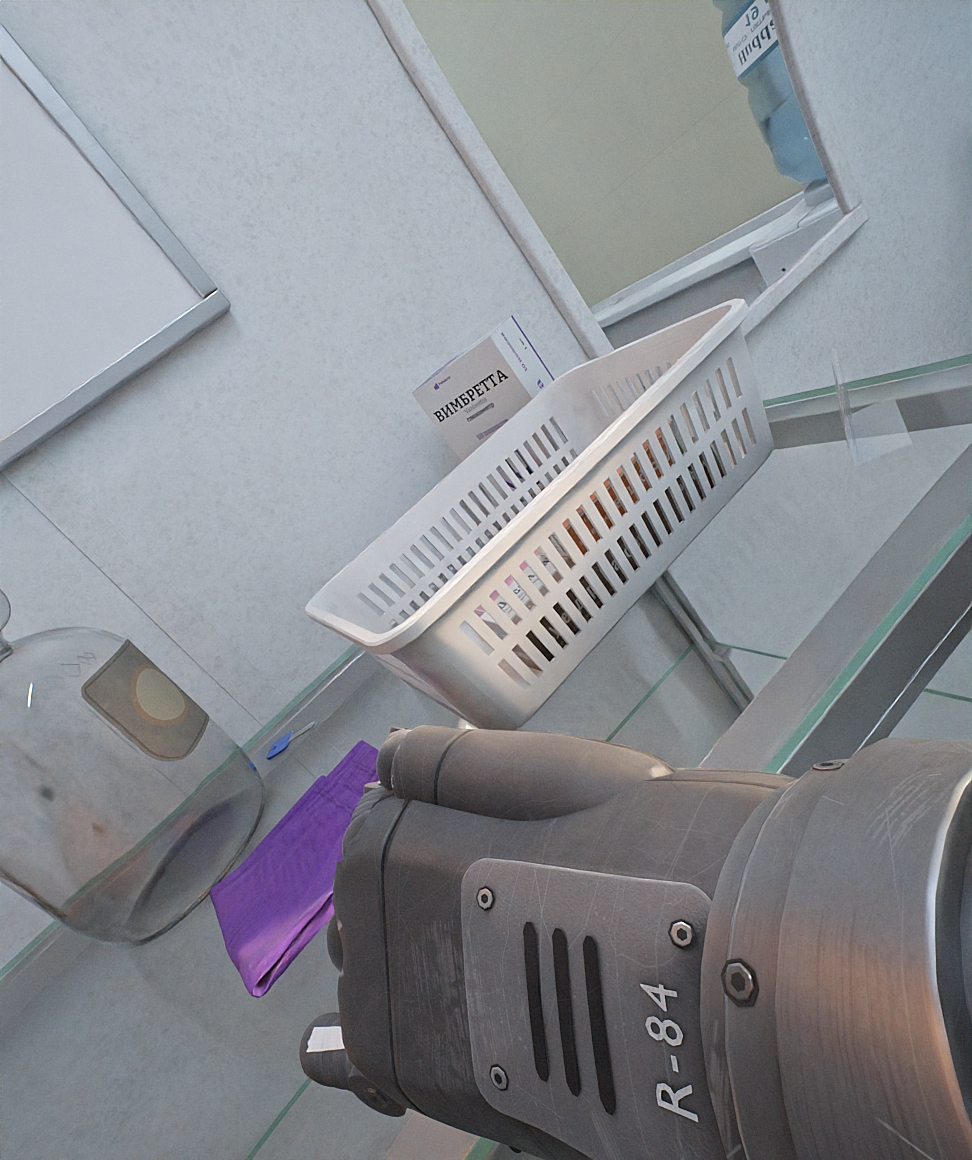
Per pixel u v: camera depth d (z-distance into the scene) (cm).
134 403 54.5
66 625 53.6
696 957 8.0
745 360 36.7
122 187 51.8
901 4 83.7
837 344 85.3
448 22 61.8
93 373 52.2
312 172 58.7
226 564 58.0
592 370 49.5
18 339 50.2
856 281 85.8
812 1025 5.8
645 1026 8.2
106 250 52.1
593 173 68.8
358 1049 11.5
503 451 51.0
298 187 58.4
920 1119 5.2
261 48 56.6
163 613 56.1
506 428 51.2
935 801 6.4
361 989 11.5
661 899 8.5
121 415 54.2
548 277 66.9
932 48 86.3
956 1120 5.1
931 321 91.7
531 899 9.6
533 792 10.6
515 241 66.8
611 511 33.4
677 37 71.6
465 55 62.6
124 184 51.8
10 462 50.5
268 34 56.8
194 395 56.2
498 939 9.7
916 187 88.3
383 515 63.2
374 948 11.4
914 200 88.4
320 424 60.4
